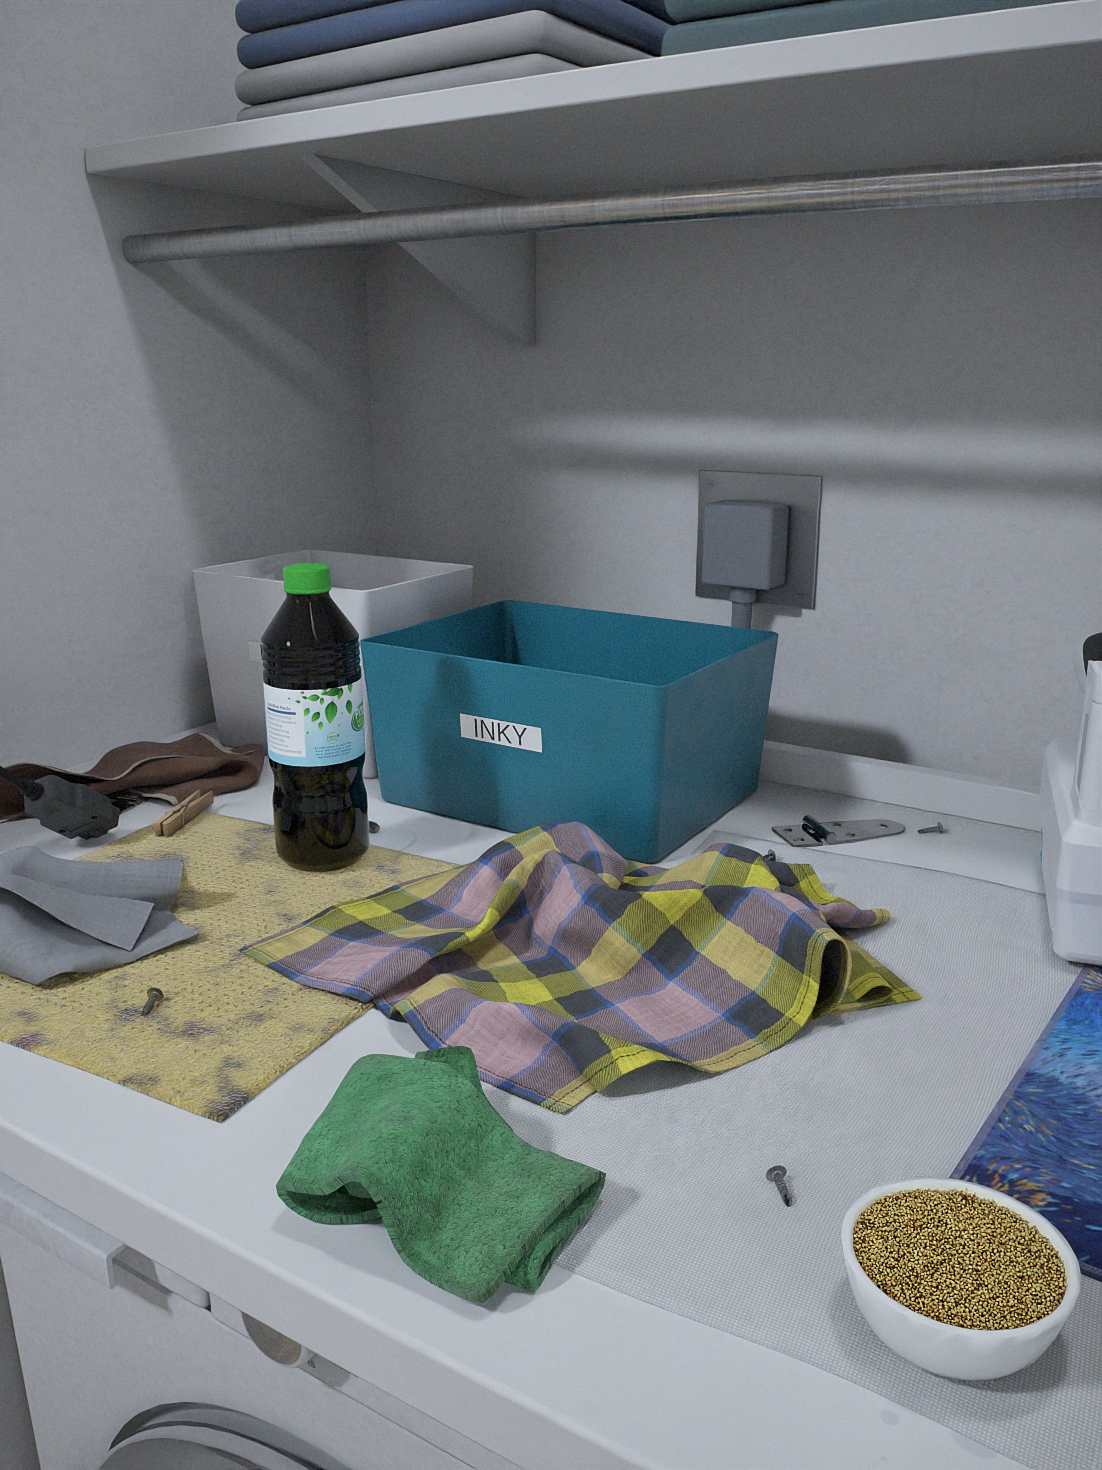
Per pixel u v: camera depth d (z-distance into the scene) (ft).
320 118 2.672
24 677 3.210
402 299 4.019
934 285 3.111
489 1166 1.586
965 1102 1.813
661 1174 1.652
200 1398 2.338
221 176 3.189
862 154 2.863
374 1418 2.037
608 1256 1.495
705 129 2.580
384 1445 2.042
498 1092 1.839
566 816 2.772
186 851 2.757
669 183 3.336
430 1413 1.380
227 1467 2.168
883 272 3.171
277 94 2.924
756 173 3.157
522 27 2.474
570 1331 1.382
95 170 3.093
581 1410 1.274
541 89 2.371
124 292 3.281
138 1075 1.874
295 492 3.959
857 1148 1.707
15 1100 1.818
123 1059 1.917
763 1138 1.731
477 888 2.463
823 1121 1.769
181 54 3.307
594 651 3.356
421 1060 1.695
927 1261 1.333
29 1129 1.749
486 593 4.134
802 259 3.277
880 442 3.288
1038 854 2.754
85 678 3.377
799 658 3.575
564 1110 1.783
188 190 3.404
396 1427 2.012
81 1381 2.599
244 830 2.878
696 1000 2.085
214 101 3.428
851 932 2.368
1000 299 3.034
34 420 3.114
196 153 2.893
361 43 2.765
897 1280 1.314
